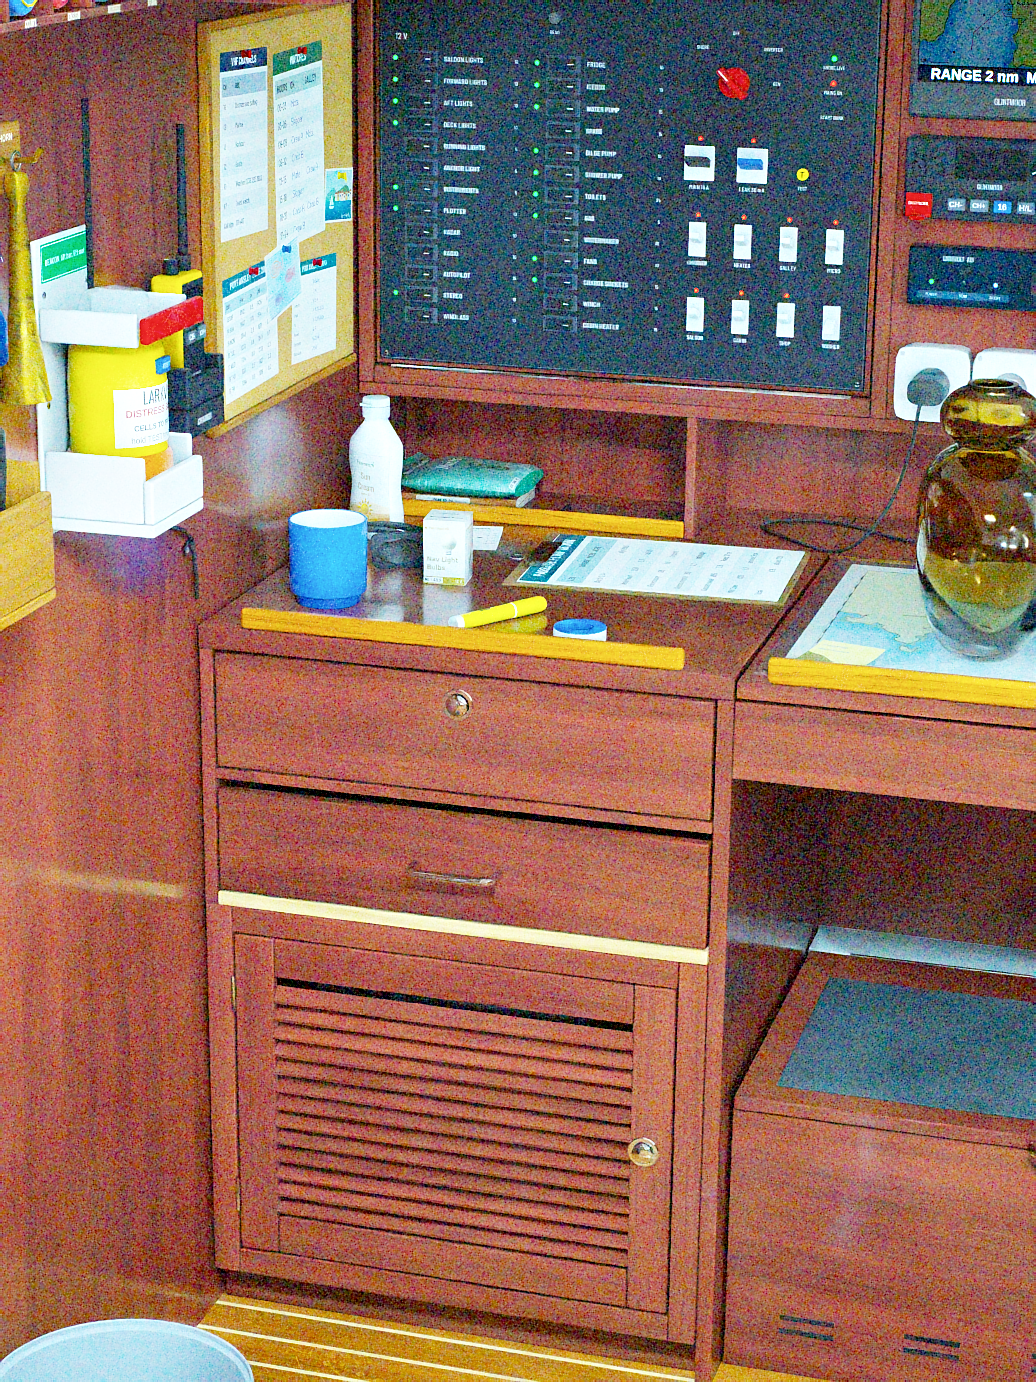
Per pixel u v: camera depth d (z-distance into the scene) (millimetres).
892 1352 3052
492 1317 3154
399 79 3265
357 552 3028
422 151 3275
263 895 3053
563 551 3255
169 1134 3047
